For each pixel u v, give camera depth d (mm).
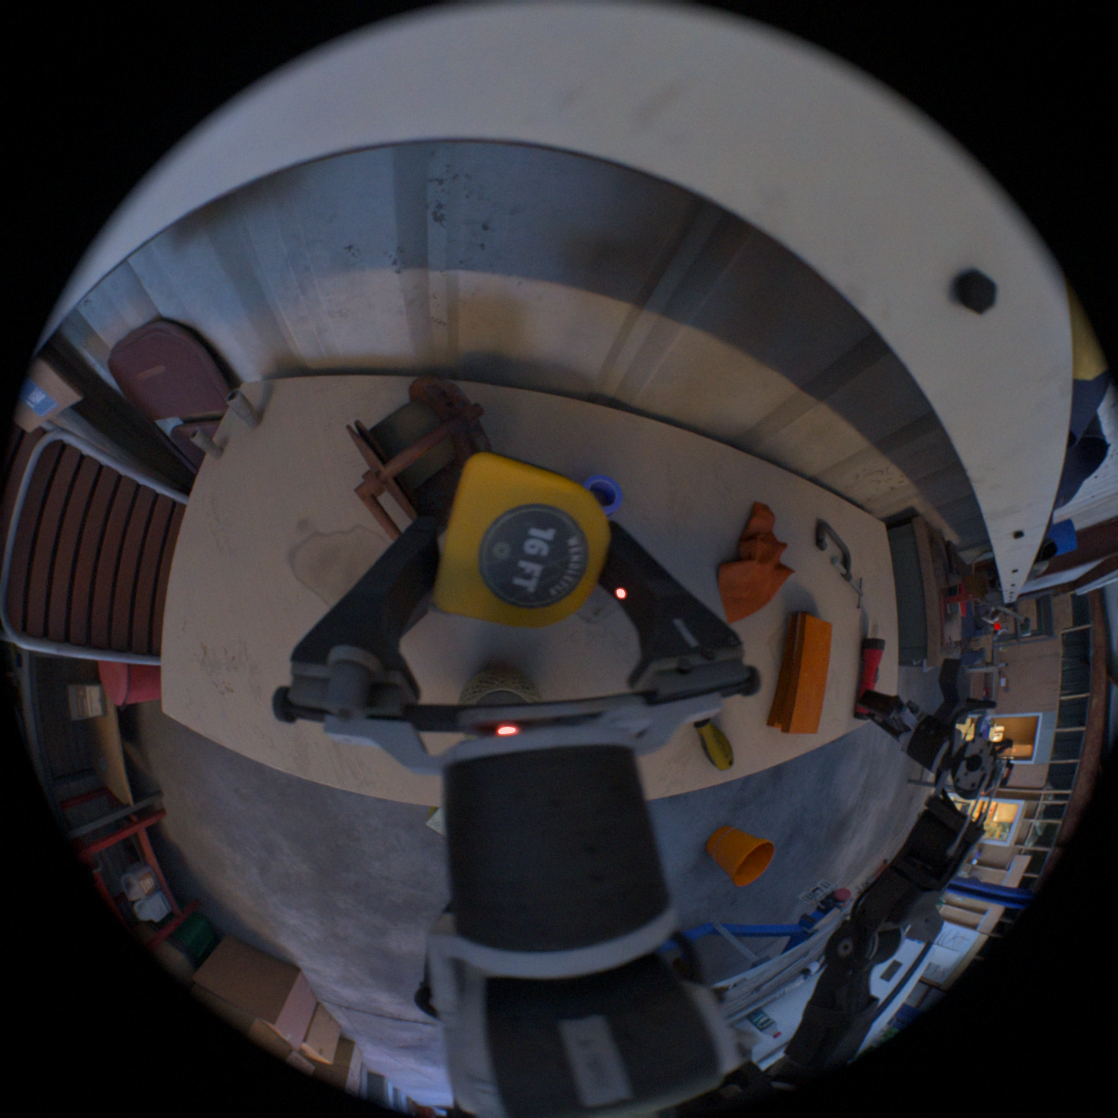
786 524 513
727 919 962
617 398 532
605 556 143
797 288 226
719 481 485
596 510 132
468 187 158
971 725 3041
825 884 849
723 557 452
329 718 71
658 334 376
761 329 307
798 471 631
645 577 129
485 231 216
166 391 231
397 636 112
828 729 450
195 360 218
